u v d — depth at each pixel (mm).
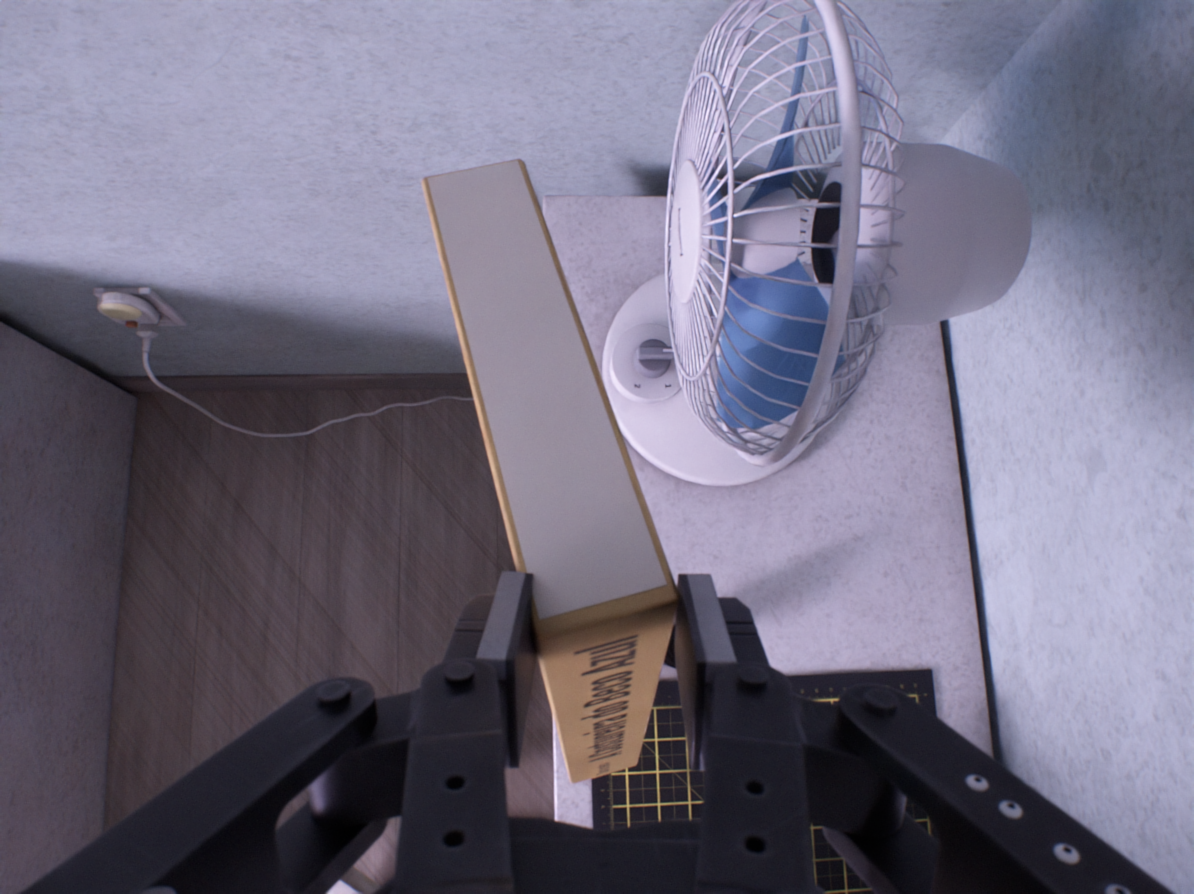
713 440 664
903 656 662
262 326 1161
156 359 1289
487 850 81
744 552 671
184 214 832
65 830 1172
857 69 395
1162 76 471
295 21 566
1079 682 558
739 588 664
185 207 818
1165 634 479
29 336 1164
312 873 107
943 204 396
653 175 790
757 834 83
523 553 162
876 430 703
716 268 707
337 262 961
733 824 84
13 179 750
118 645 1344
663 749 630
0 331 1049
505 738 129
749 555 671
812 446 695
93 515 1279
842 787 112
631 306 693
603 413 180
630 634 167
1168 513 477
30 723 1097
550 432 177
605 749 282
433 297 1077
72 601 1213
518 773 1351
